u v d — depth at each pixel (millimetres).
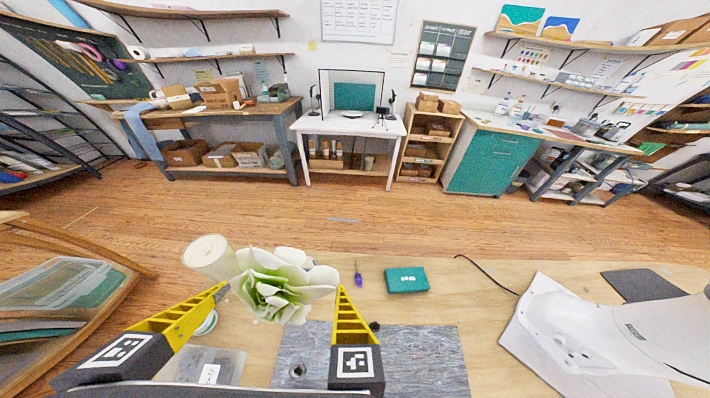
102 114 1950
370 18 1314
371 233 1644
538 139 1486
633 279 489
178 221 1616
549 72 1502
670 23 1147
